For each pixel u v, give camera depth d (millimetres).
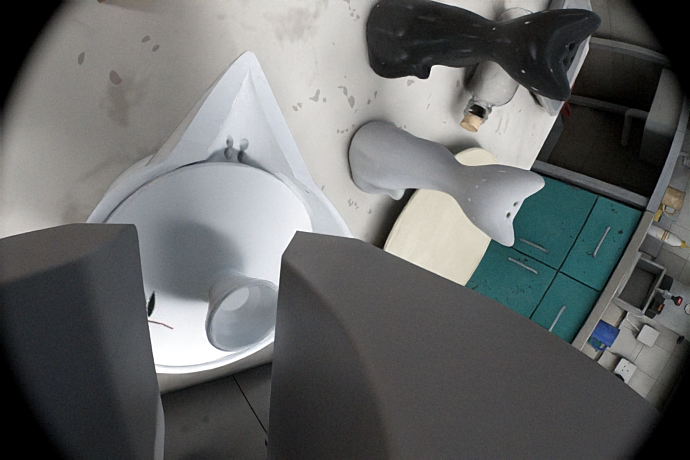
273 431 53
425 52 158
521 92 323
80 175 119
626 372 1364
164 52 121
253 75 107
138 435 54
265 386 219
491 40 136
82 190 122
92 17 99
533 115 365
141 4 108
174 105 132
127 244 54
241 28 136
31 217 112
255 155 114
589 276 1145
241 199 107
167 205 92
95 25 101
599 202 1181
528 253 1310
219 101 99
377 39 168
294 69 160
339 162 206
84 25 98
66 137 111
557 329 1169
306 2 148
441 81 235
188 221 97
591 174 1736
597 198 1197
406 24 154
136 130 127
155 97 126
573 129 1855
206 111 97
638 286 1403
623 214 1116
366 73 190
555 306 1195
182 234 97
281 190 117
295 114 172
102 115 116
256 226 113
